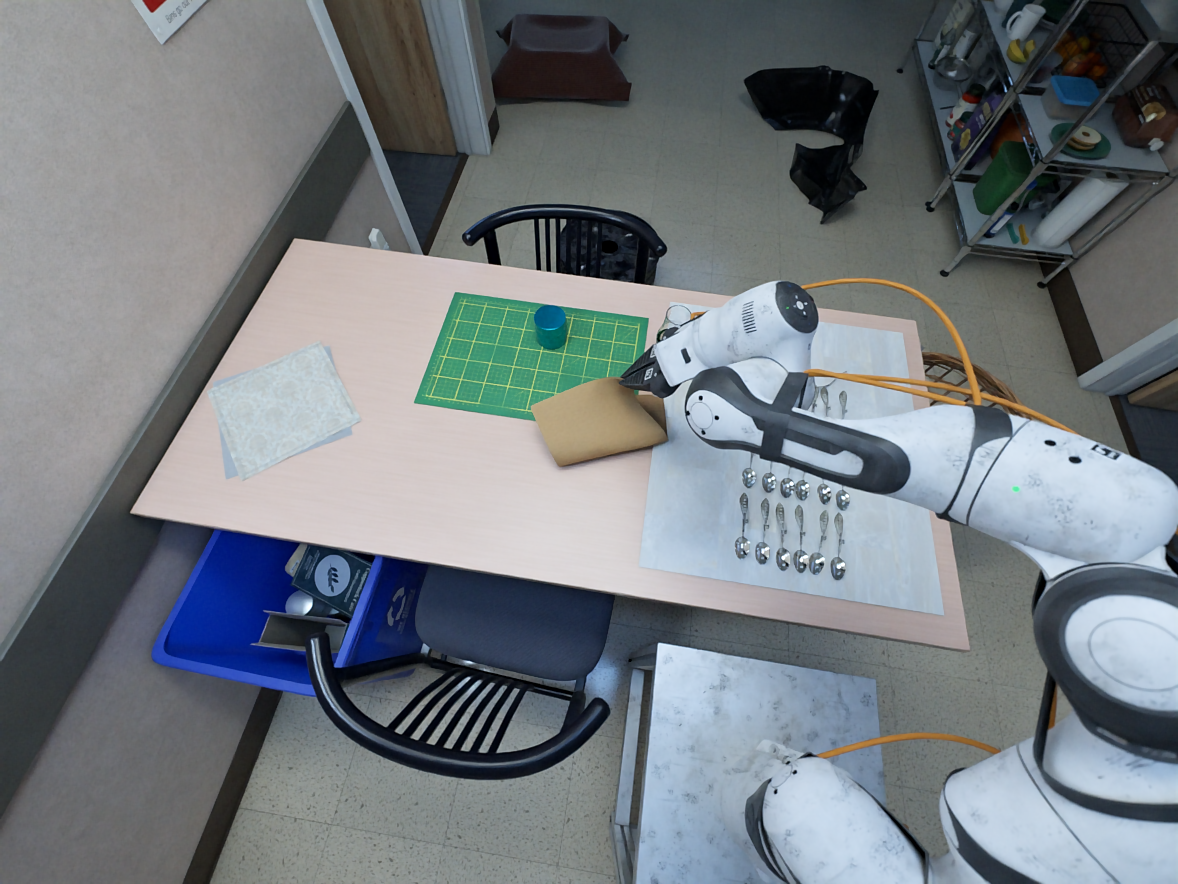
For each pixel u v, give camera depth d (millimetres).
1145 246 1724
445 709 773
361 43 1994
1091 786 341
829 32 2992
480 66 2178
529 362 1007
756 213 2276
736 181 2372
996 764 400
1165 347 1626
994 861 362
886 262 2155
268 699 1327
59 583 763
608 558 836
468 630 1035
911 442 439
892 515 877
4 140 637
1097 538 365
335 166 1275
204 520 852
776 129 2548
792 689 827
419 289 1090
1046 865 346
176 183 874
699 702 816
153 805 1012
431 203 2263
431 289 1090
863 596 814
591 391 882
